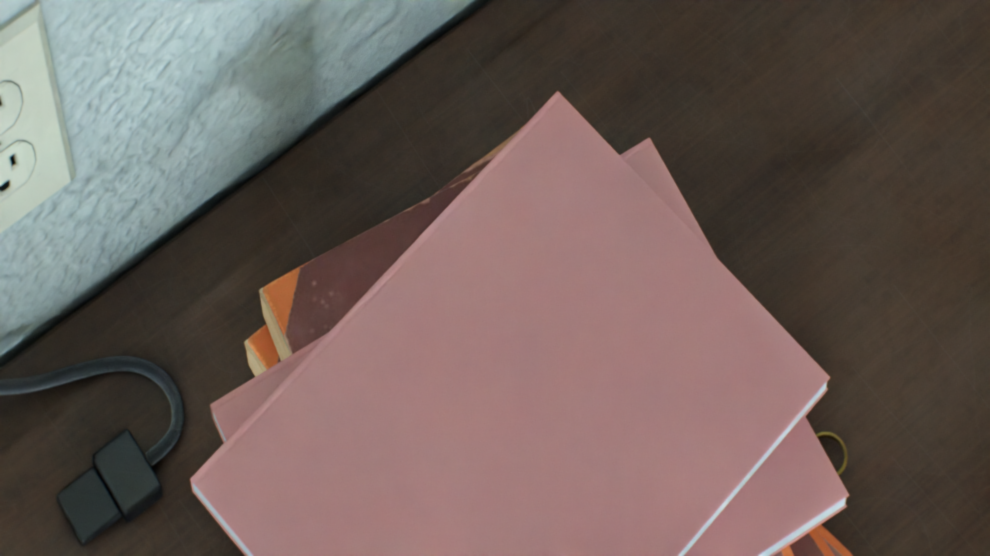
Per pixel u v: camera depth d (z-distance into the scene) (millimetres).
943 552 1252
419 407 1158
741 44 1368
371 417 1156
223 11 1238
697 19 1374
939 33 1371
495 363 1166
